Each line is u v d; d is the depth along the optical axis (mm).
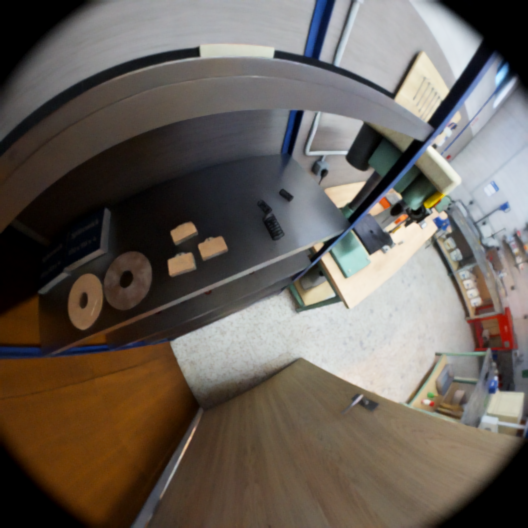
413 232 1006
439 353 1396
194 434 739
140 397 591
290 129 496
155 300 336
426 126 125
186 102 57
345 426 393
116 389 474
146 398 628
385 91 115
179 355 1290
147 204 435
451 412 752
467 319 1688
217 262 388
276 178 526
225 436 642
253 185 500
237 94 64
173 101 53
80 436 164
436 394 1055
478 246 1325
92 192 336
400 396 1241
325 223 471
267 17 115
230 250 404
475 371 1298
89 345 460
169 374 1017
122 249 370
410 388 1278
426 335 1576
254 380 1285
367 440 278
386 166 389
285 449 411
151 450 385
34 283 266
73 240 323
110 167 317
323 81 66
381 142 358
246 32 149
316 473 244
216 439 630
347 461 240
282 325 1510
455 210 1587
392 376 1351
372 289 768
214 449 535
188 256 372
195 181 486
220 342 1390
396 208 451
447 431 122
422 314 1695
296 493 190
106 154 278
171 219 421
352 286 761
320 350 1444
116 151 291
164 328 631
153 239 392
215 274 377
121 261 354
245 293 736
